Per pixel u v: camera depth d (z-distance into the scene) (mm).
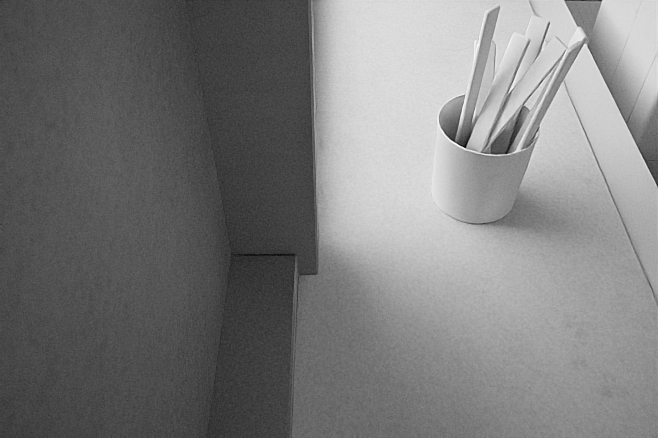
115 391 293
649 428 544
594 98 867
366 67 912
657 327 612
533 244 684
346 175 760
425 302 634
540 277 654
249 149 534
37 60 216
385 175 759
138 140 329
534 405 558
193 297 458
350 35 970
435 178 704
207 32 454
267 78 482
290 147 532
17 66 202
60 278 234
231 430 508
